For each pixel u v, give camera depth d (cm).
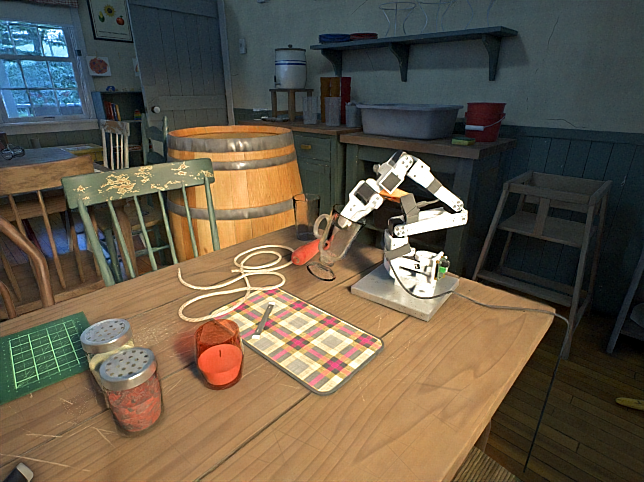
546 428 133.7
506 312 69.9
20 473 38.6
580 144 188.1
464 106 222.4
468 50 212.2
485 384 52.9
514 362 57.1
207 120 376.6
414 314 68.0
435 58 226.4
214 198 156.8
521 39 193.0
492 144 185.5
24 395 50.7
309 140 246.8
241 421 47.0
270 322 66.0
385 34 244.6
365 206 65.9
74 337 62.1
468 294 75.9
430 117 192.7
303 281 81.0
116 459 42.2
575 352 172.1
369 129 220.7
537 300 214.2
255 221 162.6
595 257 186.1
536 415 139.0
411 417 47.6
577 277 157.7
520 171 211.0
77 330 63.9
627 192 180.4
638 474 117.8
